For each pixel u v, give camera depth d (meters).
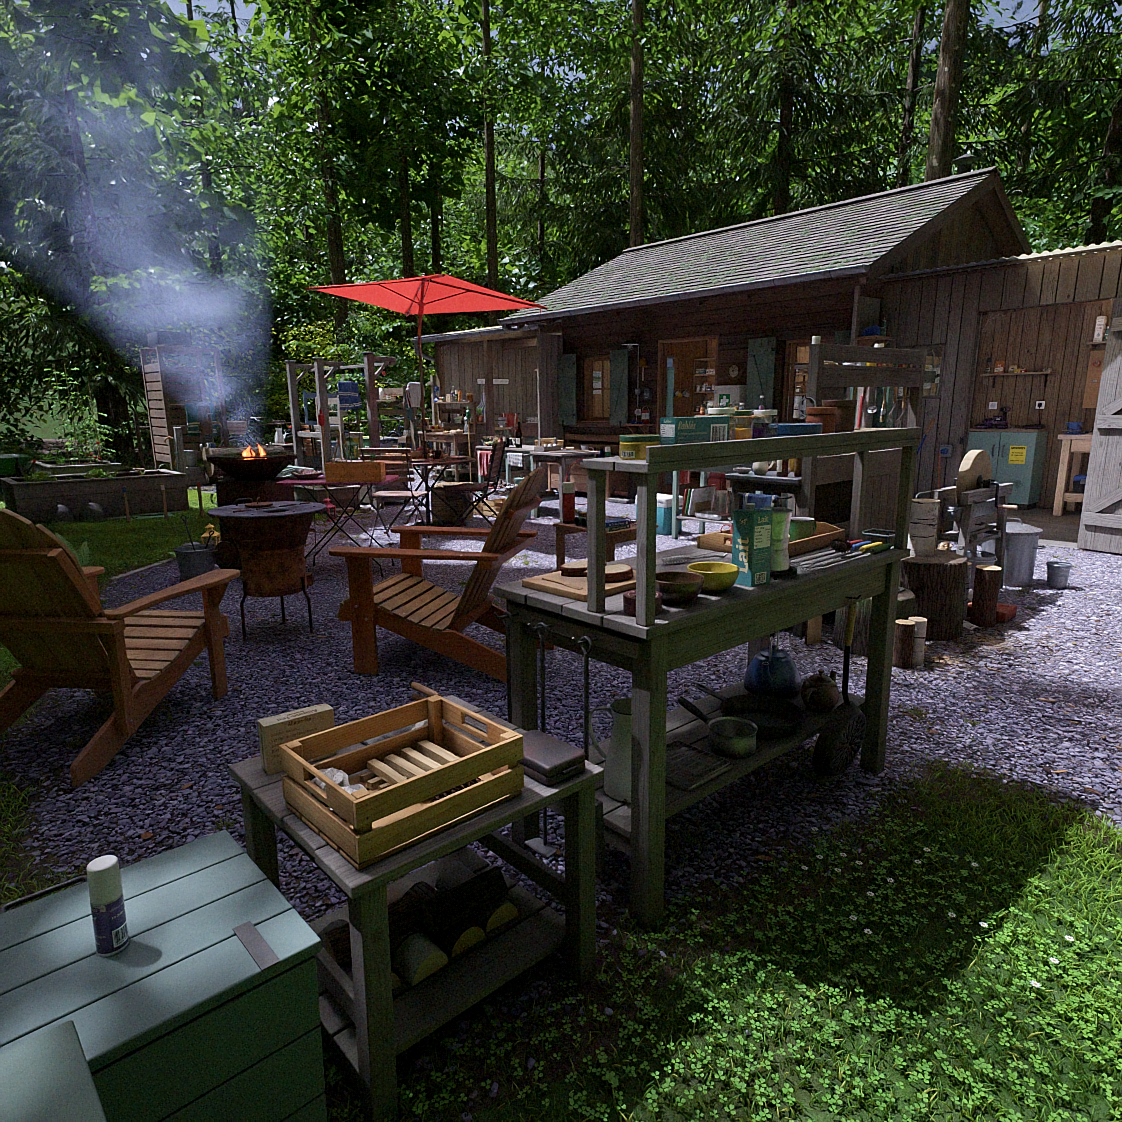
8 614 2.738
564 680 3.521
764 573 2.027
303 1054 1.212
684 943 1.816
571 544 6.948
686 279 8.521
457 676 3.574
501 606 4.755
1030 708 3.161
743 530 2.003
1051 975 1.706
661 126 20.885
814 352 3.814
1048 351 8.544
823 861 2.132
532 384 14.472
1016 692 3.336
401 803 1.300
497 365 13.857
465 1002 1.528
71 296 19.946
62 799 2.520
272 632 4.333
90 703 3.321
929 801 2.446
